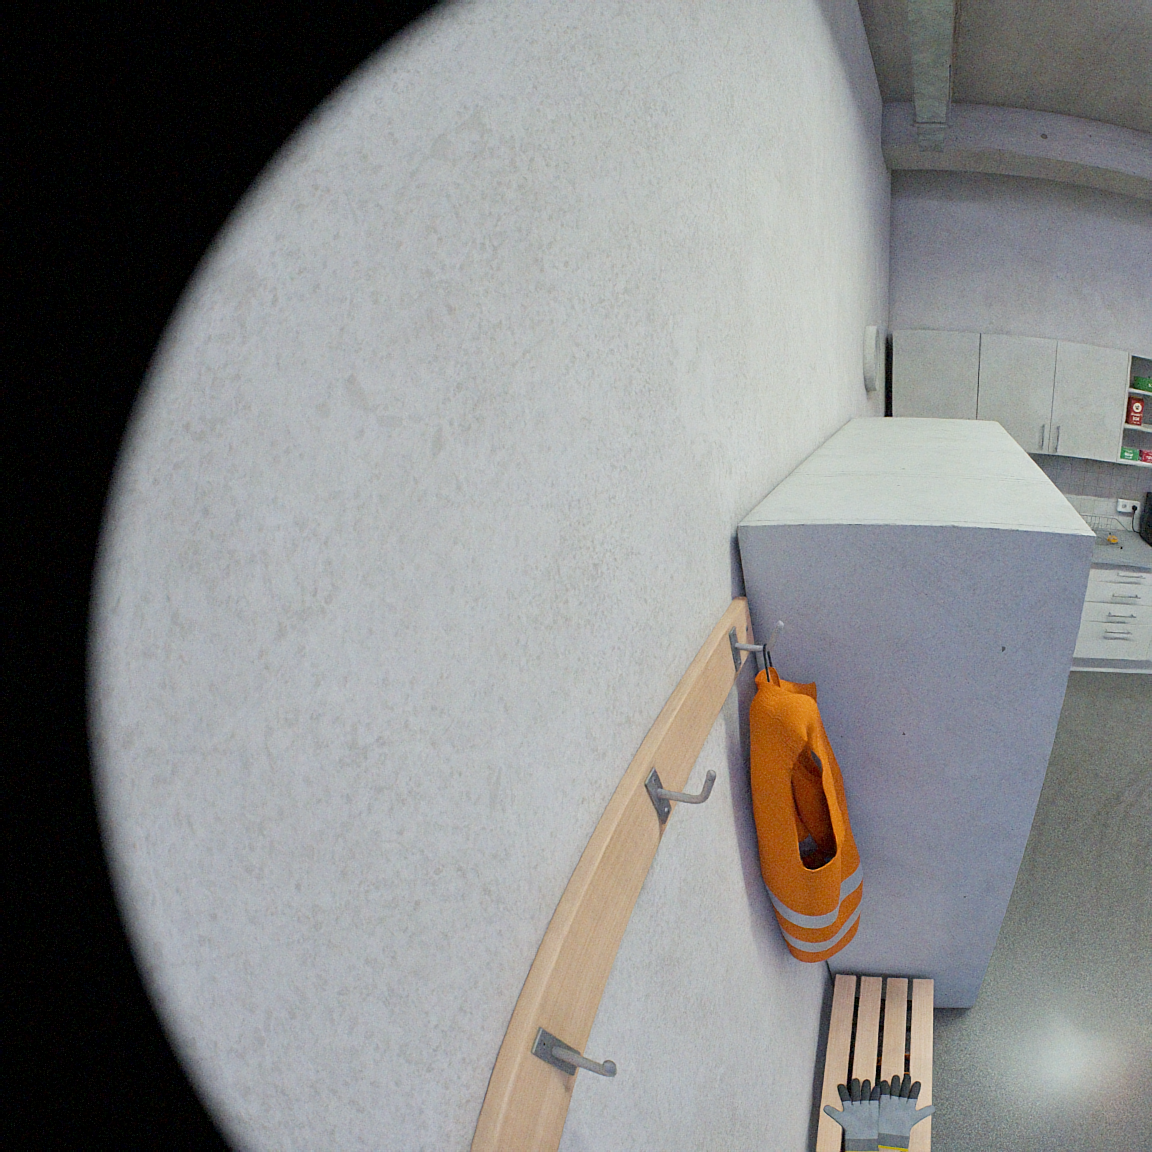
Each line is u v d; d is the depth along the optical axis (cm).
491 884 24.3
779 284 72.5
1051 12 59.9
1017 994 177.5
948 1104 141.1
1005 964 188.9
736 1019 67.5
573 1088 24.9
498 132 10.5
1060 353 255.3
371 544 15.0
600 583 38.4
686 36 18.9
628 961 40.4
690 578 56.8
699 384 51.7
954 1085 147.3
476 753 24.3
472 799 23.6
